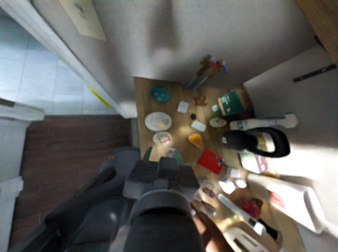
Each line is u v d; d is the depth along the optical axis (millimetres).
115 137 1162
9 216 729
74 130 1032
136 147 1140
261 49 332
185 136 427
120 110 875
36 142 903
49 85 1051
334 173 328
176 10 204
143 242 53
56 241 286
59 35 230
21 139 850
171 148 362
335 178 328
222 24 240
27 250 238
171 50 301
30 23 197
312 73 346
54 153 929
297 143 401
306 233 403
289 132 420
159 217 66
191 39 272
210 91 576
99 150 1069
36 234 276
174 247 53
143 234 56
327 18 166
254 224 281
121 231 965
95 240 241
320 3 170
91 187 527
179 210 78
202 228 280
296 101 392
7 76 945
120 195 377
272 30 268
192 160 409
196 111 491
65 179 912
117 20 211
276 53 358
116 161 904
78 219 319
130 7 192
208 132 485
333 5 160
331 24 163
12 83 945
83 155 1007
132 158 961
